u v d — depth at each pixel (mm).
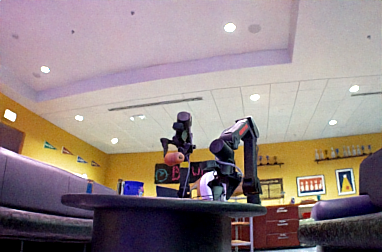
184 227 676
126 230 654
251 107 5544
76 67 4670
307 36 3303
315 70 4085
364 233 884
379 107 5275
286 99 5141
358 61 3707
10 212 1143
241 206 676
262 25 3616
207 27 3722
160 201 555
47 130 6352
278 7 3240
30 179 1783
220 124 6494
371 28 2938
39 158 5941
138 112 5873
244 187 1054
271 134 7149
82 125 6693
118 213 683
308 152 7439
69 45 4025
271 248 3315
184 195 1271
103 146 8509
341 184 6733
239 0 3181
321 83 4471
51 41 3878
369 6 2574
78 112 5882
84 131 7138
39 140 6011
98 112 5882
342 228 1103
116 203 544
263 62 4100
